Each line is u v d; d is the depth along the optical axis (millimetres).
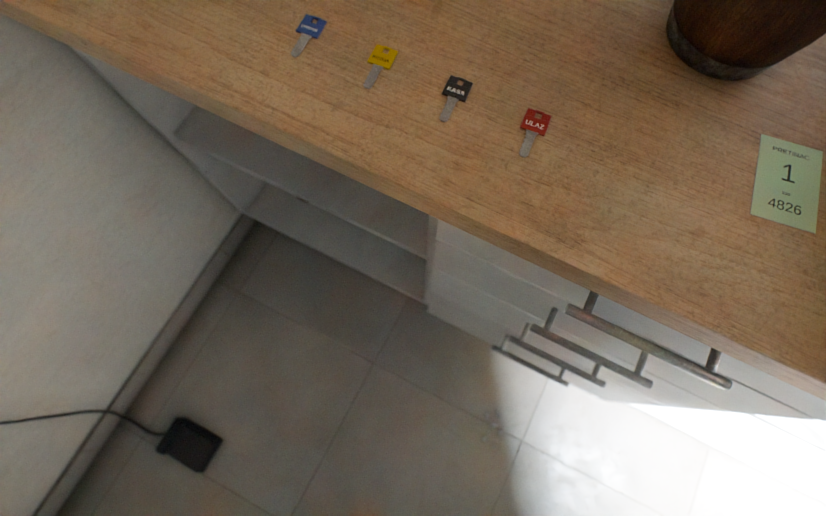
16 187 673
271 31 435
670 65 427
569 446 1173
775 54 375
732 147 401
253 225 1351
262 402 1199
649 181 390
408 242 804
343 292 1292
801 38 356
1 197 660
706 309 356
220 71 421
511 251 402
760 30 353
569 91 417
